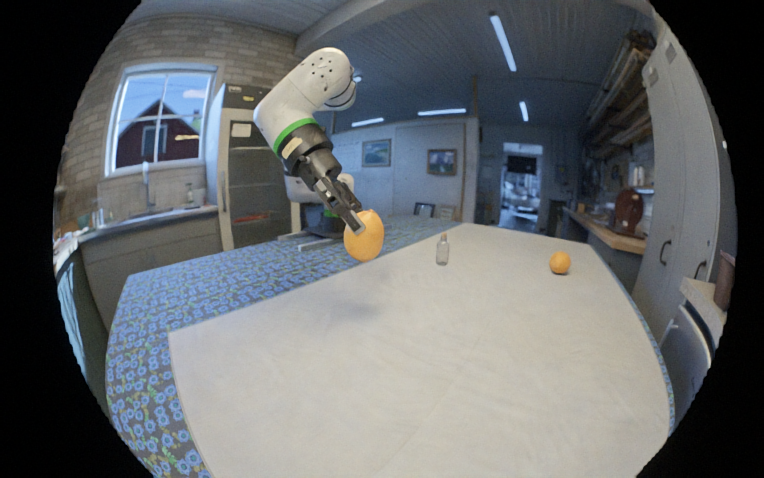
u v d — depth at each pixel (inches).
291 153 13.80
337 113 201.18
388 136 147.28
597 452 3.19
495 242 38.27
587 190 124.38
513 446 5.59
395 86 135.22
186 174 48.93
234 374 8.69
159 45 22.60
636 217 32.45
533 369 10.08
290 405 7.85
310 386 9.33
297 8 47.27
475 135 113.81
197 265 21.68
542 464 4.14
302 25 58.91
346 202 13.99
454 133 119.56
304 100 13.88
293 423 6.87
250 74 57.51
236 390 7.69
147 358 6.42
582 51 49.60
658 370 5.15
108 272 19.03
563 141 166.59
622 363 7.78
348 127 267.49
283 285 20.18
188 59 35.19
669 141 13.67
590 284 19.94
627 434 2.89
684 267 10.87
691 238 9.78
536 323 14.62
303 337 13.24
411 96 154.37
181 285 16.28
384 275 24.08
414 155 137.45
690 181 9.55
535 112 144.38
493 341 13.25
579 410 6.16
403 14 57.23
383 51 87.62
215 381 7.69
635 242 29.19
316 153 14.35
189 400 5.69
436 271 25.48
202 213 40.38
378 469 5.23
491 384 9.60
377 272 24.79
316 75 12.92
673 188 14.53
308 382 9.57
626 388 5.77
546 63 71.37
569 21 36.31
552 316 15.19
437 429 7.22
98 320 13.53
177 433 3.45
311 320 15.26
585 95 86.50
